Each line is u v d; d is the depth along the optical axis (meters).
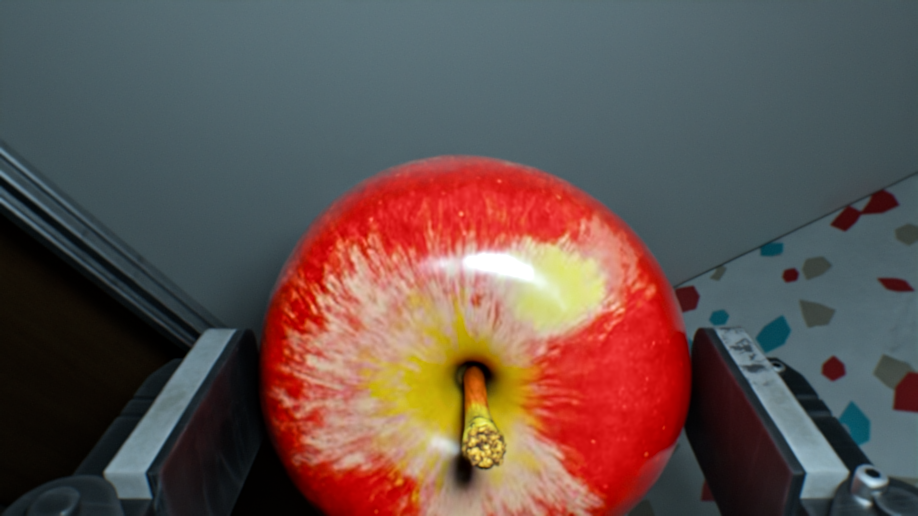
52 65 0.294
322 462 0.097
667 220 0.400
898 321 0.350
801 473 0.077
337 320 0.095
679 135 0.363
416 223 0.097
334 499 0.098
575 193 0.107
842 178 0.398
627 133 0.357
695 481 0.349
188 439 0.086
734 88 0.348
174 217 0.353
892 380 0.333
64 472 0.802
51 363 0.682
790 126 0.368
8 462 0.777
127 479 0.078
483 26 0.309
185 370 0.098
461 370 0.110
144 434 0.084
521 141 0.352
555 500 0.095
